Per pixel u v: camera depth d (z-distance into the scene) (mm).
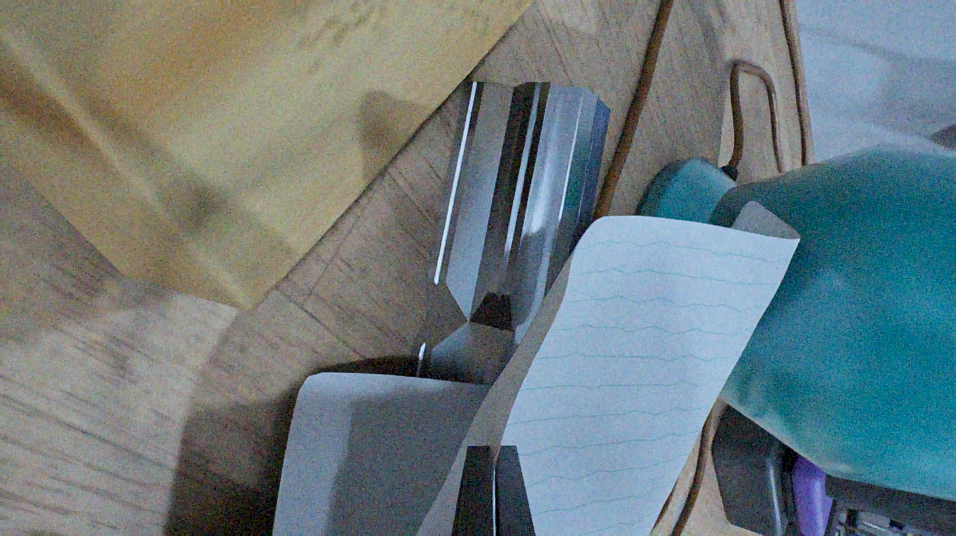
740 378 284
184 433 142
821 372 249
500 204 190
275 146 106
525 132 187
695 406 218
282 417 162
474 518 97
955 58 491
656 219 179
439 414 166
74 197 106
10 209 111
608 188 279
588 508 194
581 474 191
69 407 123
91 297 123
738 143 369
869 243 245
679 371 209
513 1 152
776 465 447
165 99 91
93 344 125
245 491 156
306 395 160
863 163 271
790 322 258
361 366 181
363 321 180
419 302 197
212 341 144
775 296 264
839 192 264
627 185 302
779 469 457
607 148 282
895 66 517
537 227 186
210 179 98
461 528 93
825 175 279
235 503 154
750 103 438
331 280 169
